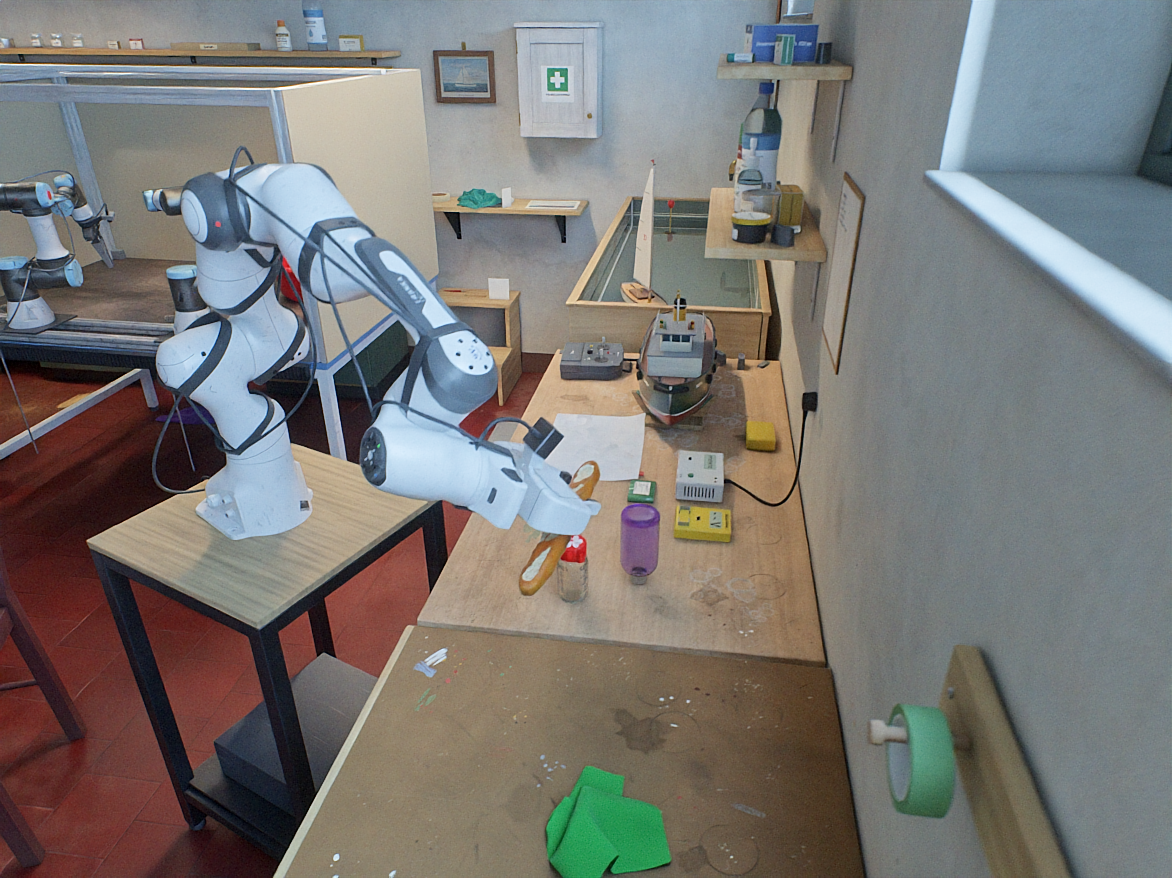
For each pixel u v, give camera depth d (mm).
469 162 3732
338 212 1035
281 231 1031
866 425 1009
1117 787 382
